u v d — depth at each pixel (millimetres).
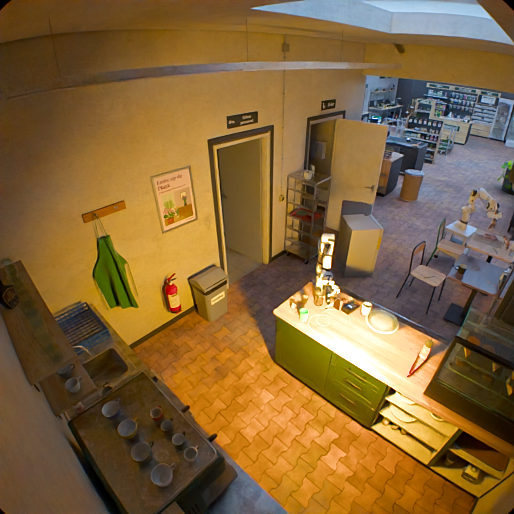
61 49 1954
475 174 8782
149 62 2458
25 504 457
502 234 5745
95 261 2837
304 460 2547
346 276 4644
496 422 1729
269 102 3645
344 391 2666
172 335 3774
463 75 3865
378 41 4096
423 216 6393
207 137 3209
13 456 585
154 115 2695
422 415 2221
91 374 2439
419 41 3504
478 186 7938
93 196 2589
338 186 5455
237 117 3384
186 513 1306
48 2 952
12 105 1885
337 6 2122
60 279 2646
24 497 480
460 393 1867
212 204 3633
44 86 1343
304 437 2720
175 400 2106
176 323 3943
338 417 2871
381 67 3537
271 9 1730
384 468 2451
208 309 3798
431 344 2253
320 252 2657
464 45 3251
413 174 6708
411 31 2656
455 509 2098
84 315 2813
